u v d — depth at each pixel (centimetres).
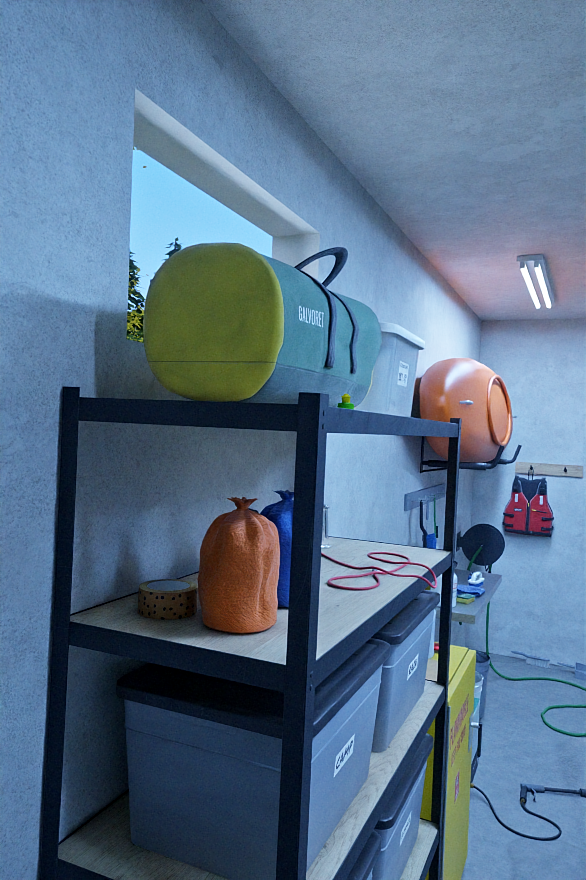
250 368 111.4
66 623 118.9
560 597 531.3
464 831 269.0
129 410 113.7
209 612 116.2
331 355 128.0
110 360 131.5
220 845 116.7
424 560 192.3
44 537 118.1
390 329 172.2
